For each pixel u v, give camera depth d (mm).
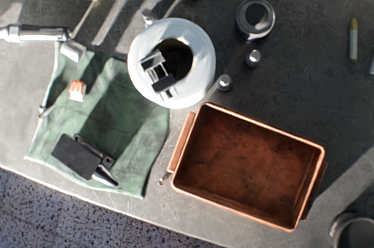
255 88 775
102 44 795
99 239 1645
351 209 760
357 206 759
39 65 804
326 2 766
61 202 1657
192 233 780
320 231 764
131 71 683
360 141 760
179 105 727
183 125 733
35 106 803
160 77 666
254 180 768
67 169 796
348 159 761
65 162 709
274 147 766
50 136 799
